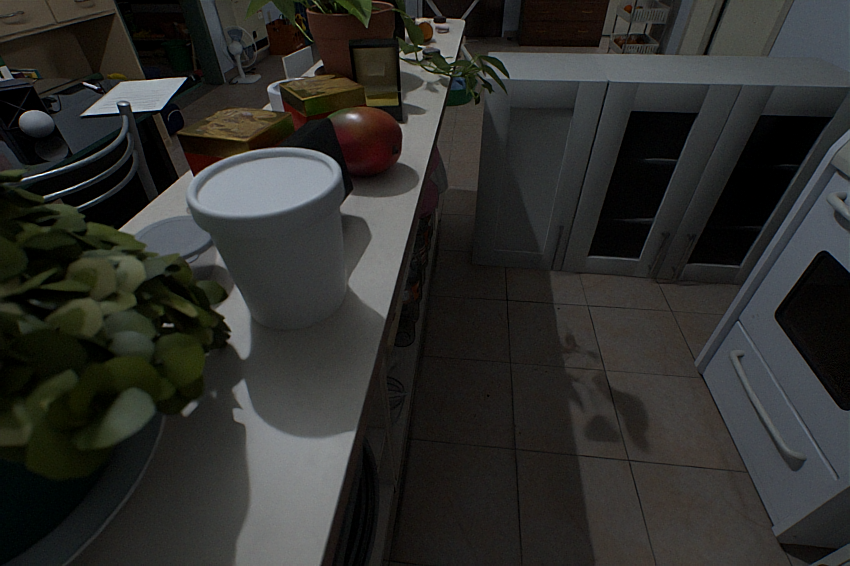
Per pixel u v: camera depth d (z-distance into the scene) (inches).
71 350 6.82
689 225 62.10
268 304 13.45
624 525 41.25
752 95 50.08
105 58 100.68
